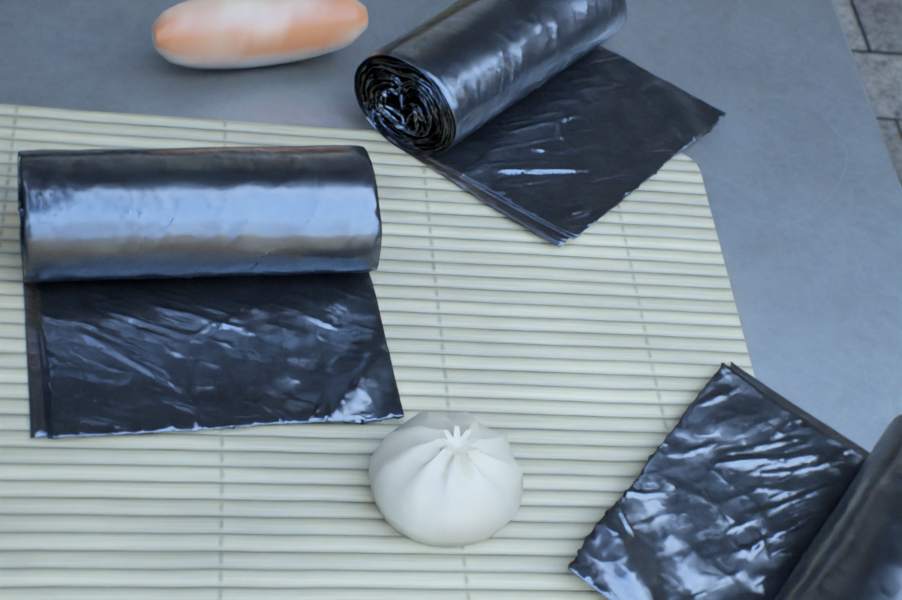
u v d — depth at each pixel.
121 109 0.642
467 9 0.652
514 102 0.657
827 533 0.523
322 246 0.566
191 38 0.633
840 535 0.517
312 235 0.564
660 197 0.657
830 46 0.750
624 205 0.650
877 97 1.557
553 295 0.610
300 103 0.663
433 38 0.633
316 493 0.533
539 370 0.585
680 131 0.681
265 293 0.584
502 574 0.525
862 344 0.628
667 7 0.749
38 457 0.524
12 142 0.613
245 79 0.666
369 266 0.578
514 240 0.626
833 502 0.568
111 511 0.515
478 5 0.655
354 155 0.582
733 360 0.605
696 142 0.690
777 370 0.612
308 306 0.583
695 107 0.697
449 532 0.515
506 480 0.522
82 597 0.494
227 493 0.527
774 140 0.700
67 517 0.511
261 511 0.525
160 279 0.580
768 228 0.662
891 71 1.587
